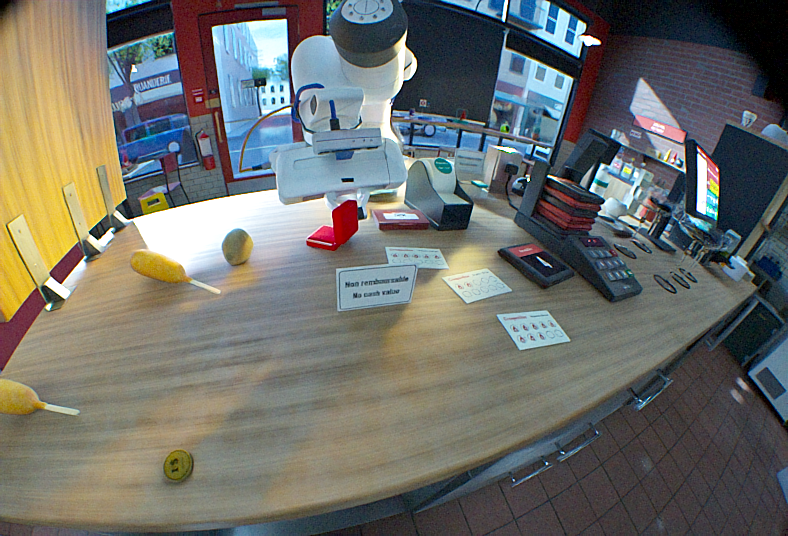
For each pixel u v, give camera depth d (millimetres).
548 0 1649
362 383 230
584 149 480
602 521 786
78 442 165
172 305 293
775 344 1019
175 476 161
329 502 163
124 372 222
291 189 337
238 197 557
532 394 224
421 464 183
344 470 179
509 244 432
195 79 1838
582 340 275
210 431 192
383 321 283
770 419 920
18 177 185
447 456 187
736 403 1091
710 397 1161
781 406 865
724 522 594
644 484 858
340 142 292
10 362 210
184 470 165
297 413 208
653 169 2179
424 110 2714
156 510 144
